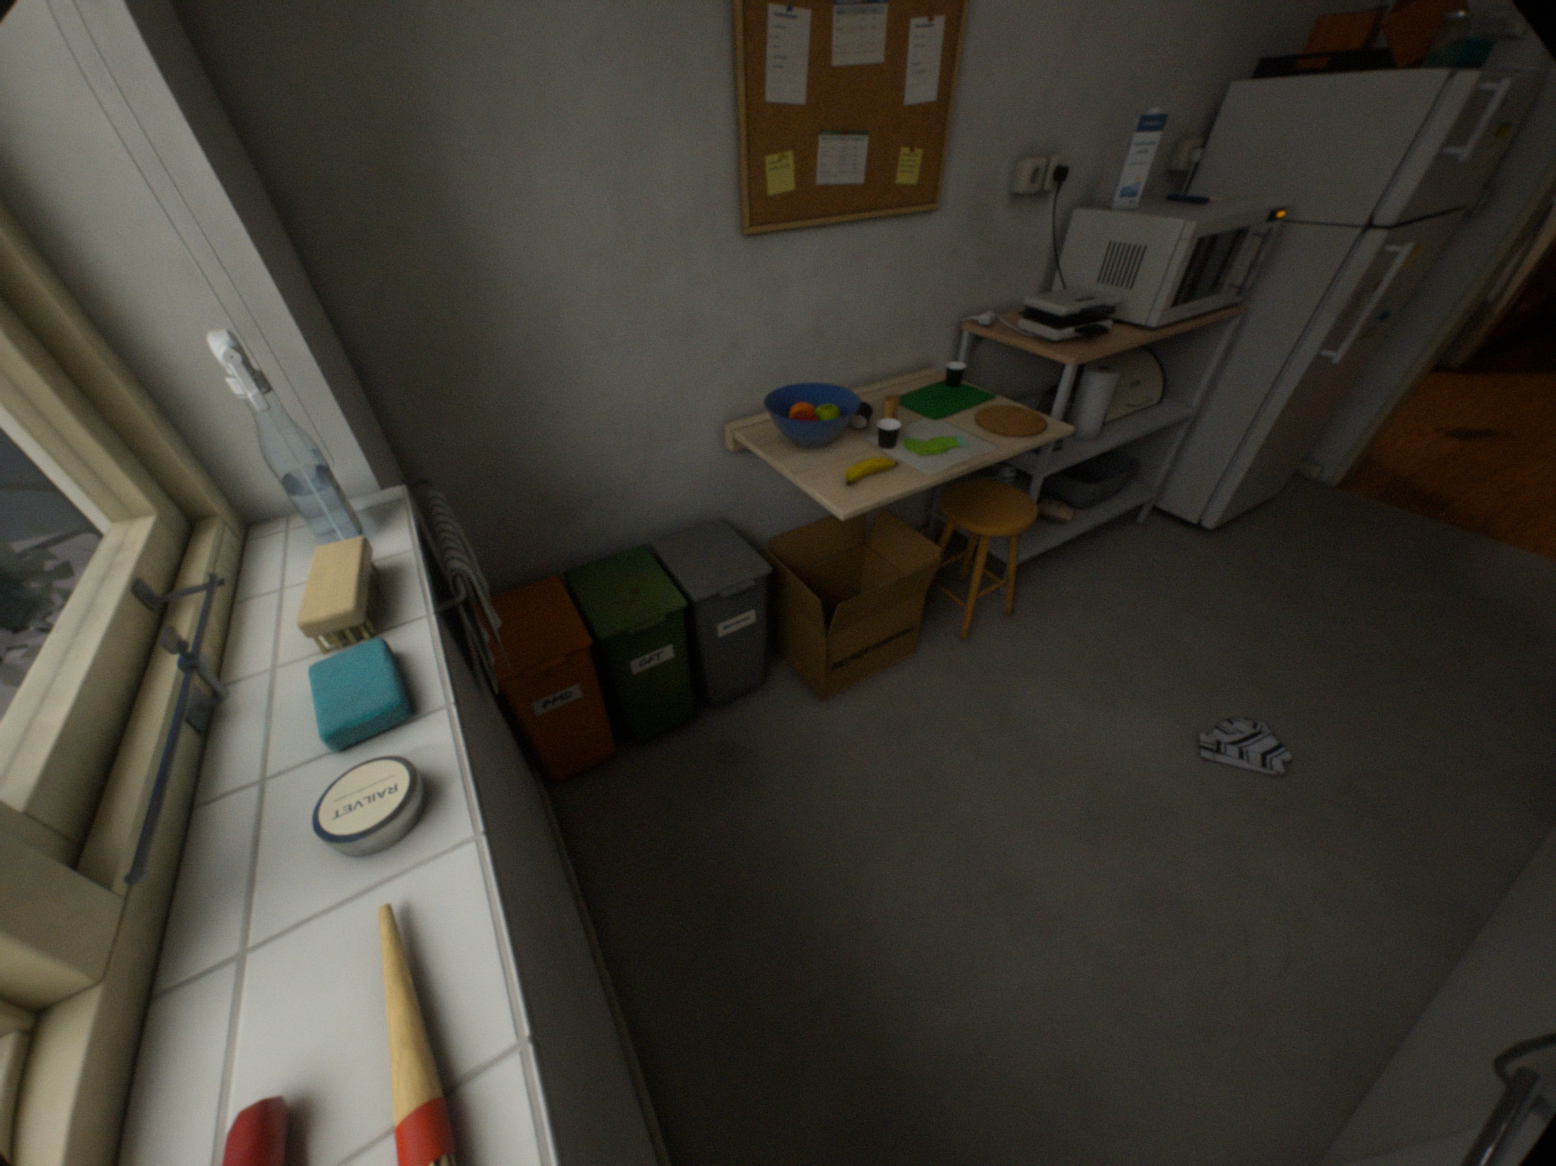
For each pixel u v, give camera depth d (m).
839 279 1.598
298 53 0.902
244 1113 0.312
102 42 0.553
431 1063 0.330
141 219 0.620
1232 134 1.938
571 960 0.901
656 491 1.663
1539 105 1.931
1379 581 2.184
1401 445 2.982
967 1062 1.131
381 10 0.922
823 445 1.516
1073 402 2.009
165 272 0.648
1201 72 1.877
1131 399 2.128
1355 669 1.861
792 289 1.541
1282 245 1.923
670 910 1.361
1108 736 1.692
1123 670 1.884
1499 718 1.711
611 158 1.175
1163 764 1.617
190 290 0.664
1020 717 1.755
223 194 0.639
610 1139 0.665
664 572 1.579
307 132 0.948
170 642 0.488
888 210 1.541
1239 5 1.811
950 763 1.642
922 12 1.326
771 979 1.247
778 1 1.172
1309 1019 1.177
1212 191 2.027
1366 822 1.480
